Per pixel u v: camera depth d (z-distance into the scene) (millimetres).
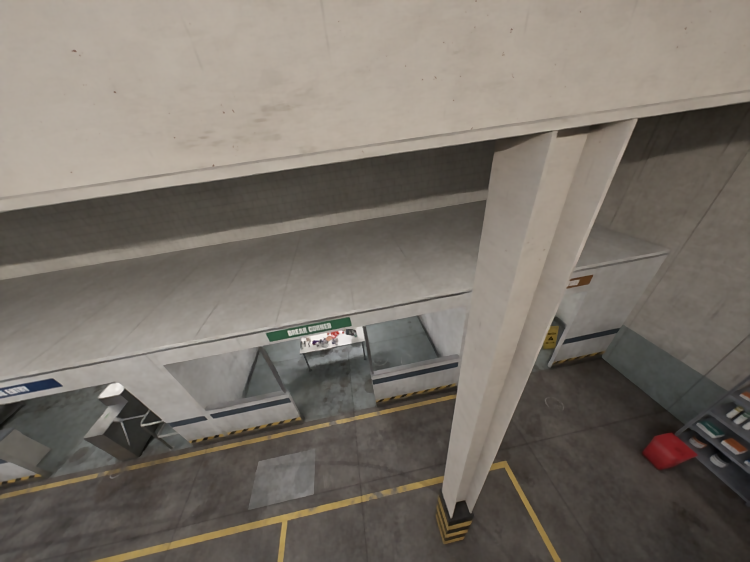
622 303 4459
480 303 1150
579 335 4804
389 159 6319
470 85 634
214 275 5096
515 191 790
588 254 4062
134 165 615
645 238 4209
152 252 6660
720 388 3632
